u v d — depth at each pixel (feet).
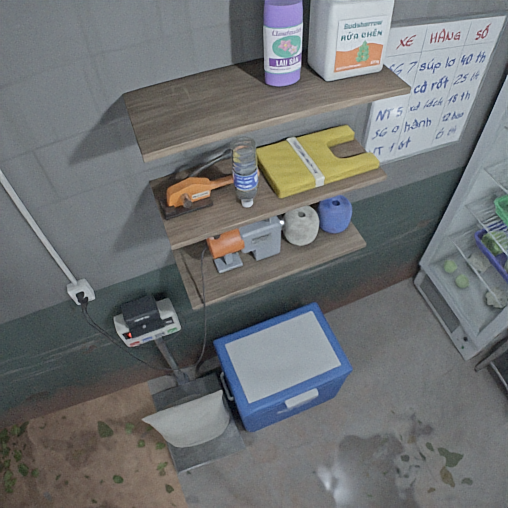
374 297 8.877
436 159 5.703
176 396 7.486
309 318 6.785
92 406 7.631
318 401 7.193
